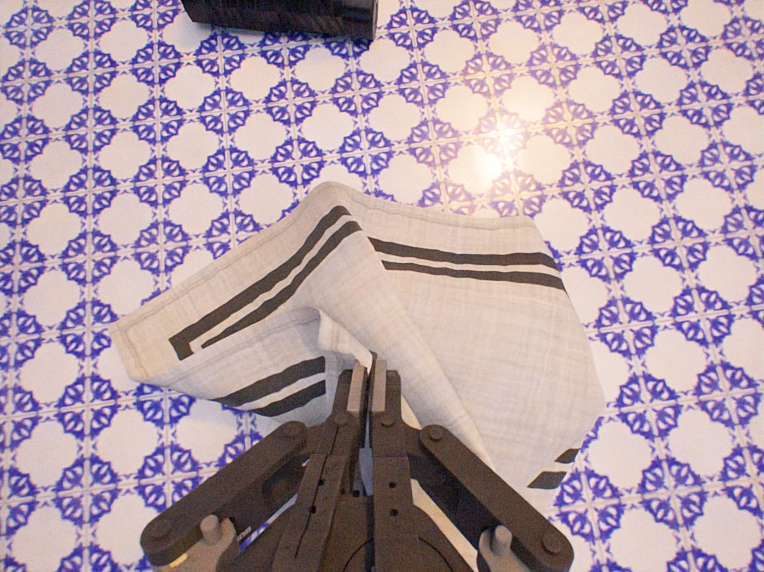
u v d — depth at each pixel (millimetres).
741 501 225
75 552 226
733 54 287
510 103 282
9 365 250
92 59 296
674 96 281
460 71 288
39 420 242
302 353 206
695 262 255
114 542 227
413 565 97
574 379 218
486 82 286
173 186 273
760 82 282
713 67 285
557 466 225
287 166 275
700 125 275
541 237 251
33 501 233
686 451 231
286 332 204
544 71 287
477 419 213
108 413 242
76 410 243
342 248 225
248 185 272
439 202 267
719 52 287
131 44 299
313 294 228
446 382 207
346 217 233
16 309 257
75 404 244
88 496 233
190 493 123
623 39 291
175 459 236
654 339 245
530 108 281
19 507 232
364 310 210
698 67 285
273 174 274
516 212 265
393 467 125
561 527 224
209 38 298
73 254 264
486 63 289
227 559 117
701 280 253
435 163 273
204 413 241
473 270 243
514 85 285
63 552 226
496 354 212
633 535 223
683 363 242
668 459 231
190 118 284
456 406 205
